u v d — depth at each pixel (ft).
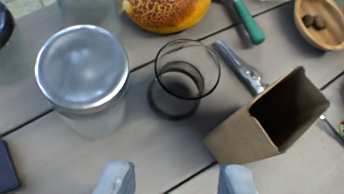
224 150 0.928
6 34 0.776
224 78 1.162
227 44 1.166
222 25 1.248
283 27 1.314
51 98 0.634
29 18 1.099
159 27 1.074
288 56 1.261
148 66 1.120
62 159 0.948
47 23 1.106
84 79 0.665
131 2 1.043
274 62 1.234
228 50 1.129
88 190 0.930
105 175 0.357
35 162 0.926
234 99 1.139
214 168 1.033
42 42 1.075
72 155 0.959
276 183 1.054
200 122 1.082
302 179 1.077
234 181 0.348
